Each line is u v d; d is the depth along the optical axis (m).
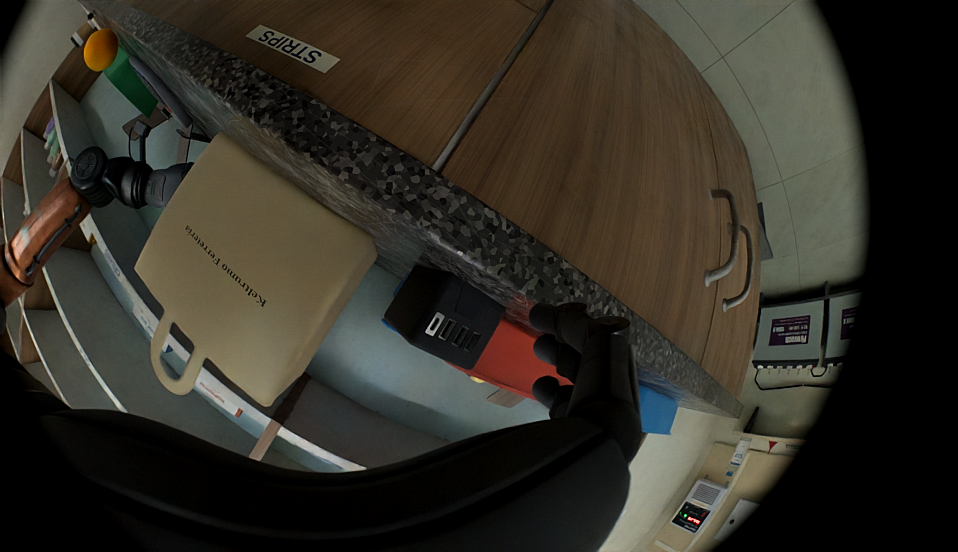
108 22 0.123
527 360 0.217
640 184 0.185
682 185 0.207
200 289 0.176
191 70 0.116
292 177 0.190
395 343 0.505
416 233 0.125
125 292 0.381
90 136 0.402
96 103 0.445
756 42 0.203
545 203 0.158
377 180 0.121
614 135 0.192
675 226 0.187
